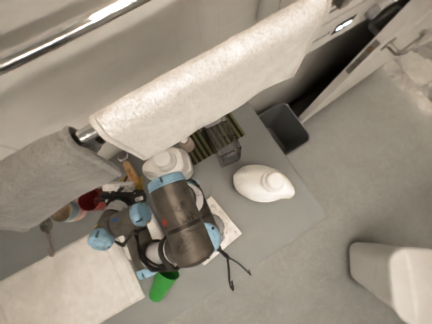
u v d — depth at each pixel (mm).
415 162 1753
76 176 251
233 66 246
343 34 1079
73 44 386
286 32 247
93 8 353
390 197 1705
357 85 1880
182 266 379
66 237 810
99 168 267
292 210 820
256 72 293
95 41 403
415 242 1644
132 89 577
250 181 631
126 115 225
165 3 413
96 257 792
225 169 851
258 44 241
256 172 630
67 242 807
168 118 270
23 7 307
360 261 1478
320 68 1387
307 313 1563
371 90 1870
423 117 1821
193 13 468
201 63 230
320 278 1604
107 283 776
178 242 380
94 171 263
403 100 1850
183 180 420
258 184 615
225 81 267
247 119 887
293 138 1578
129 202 689
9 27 318
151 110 234
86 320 755
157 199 398
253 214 819
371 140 1790
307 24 254
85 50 407
